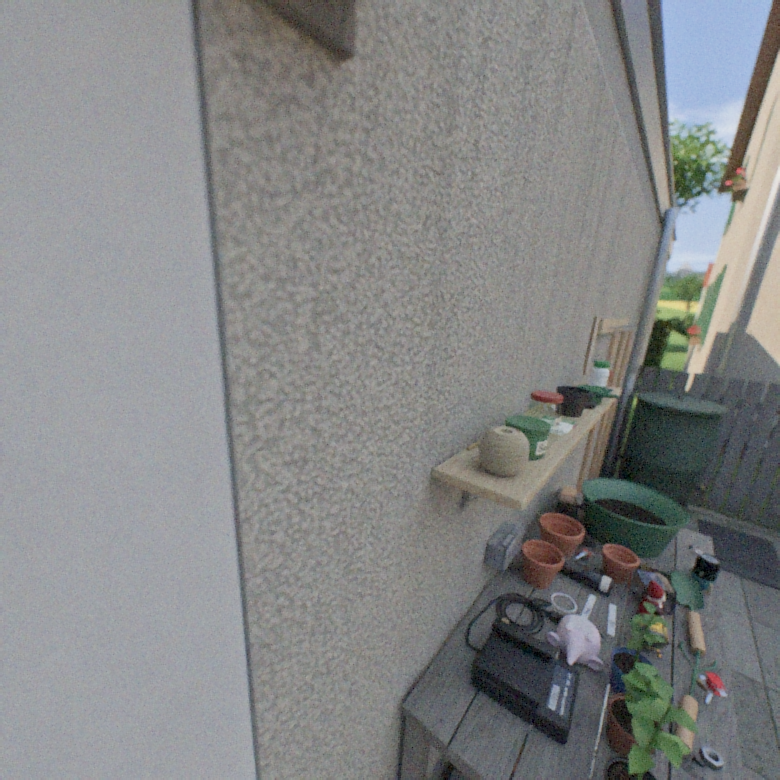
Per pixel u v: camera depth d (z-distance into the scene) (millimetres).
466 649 883
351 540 505
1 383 205
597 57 862
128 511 272
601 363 1313
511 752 682
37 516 230
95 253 225
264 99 284
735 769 675
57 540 241
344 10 301
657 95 1563
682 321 20075
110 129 218
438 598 819
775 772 1377
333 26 297
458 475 621
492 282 680
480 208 584
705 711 773
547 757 678
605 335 1884
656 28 1216
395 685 736
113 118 218
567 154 846
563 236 959
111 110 216
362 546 530
